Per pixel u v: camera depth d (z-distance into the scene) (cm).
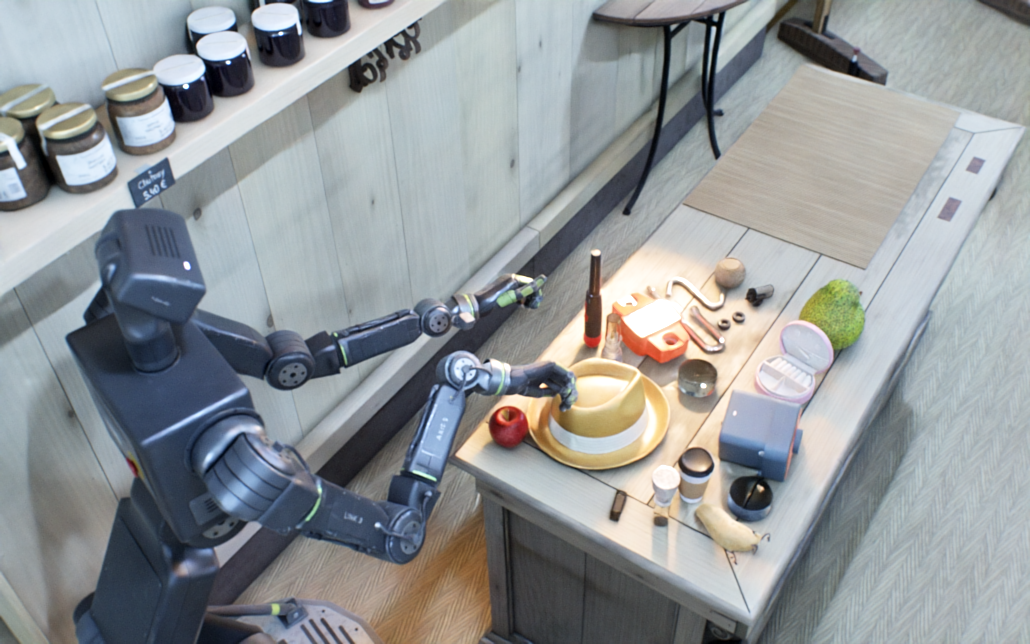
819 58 453.5
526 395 182.4
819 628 257.9
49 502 201.6
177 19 183.3
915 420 306.6
